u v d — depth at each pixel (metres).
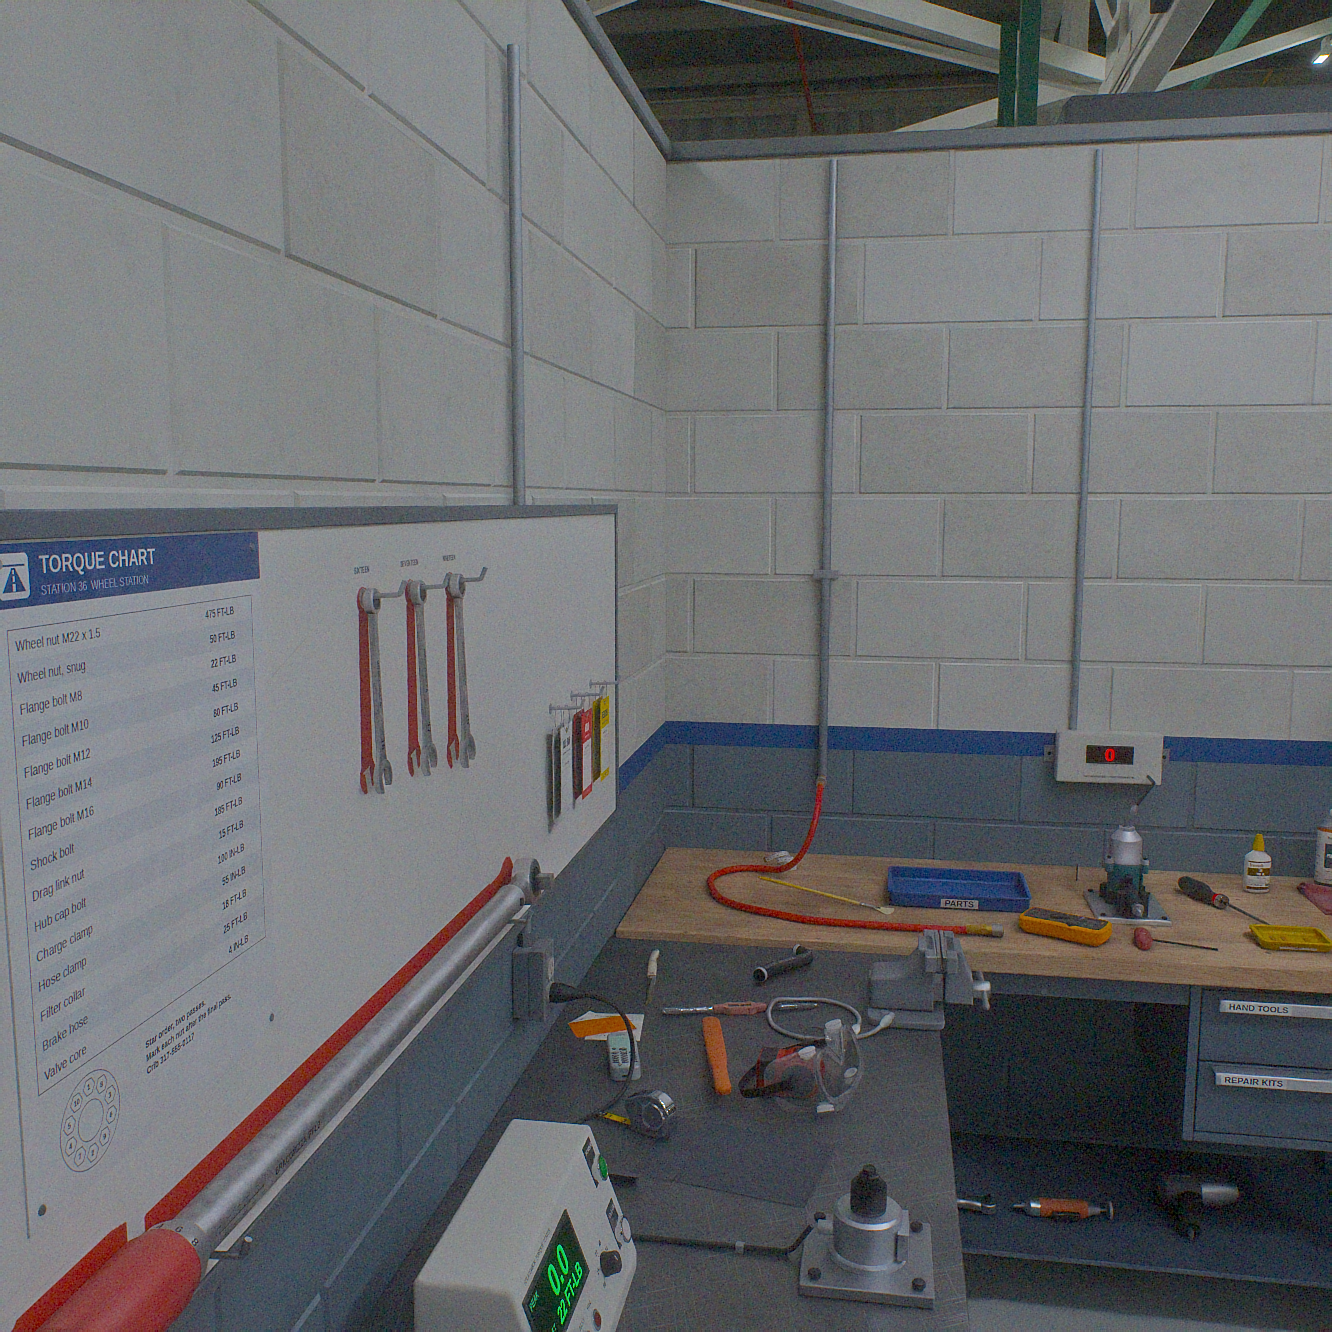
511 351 1.819
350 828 1.259
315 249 1.206
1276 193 2.847
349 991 1.266
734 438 3.122
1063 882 2.982
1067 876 3.030
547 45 1.989
